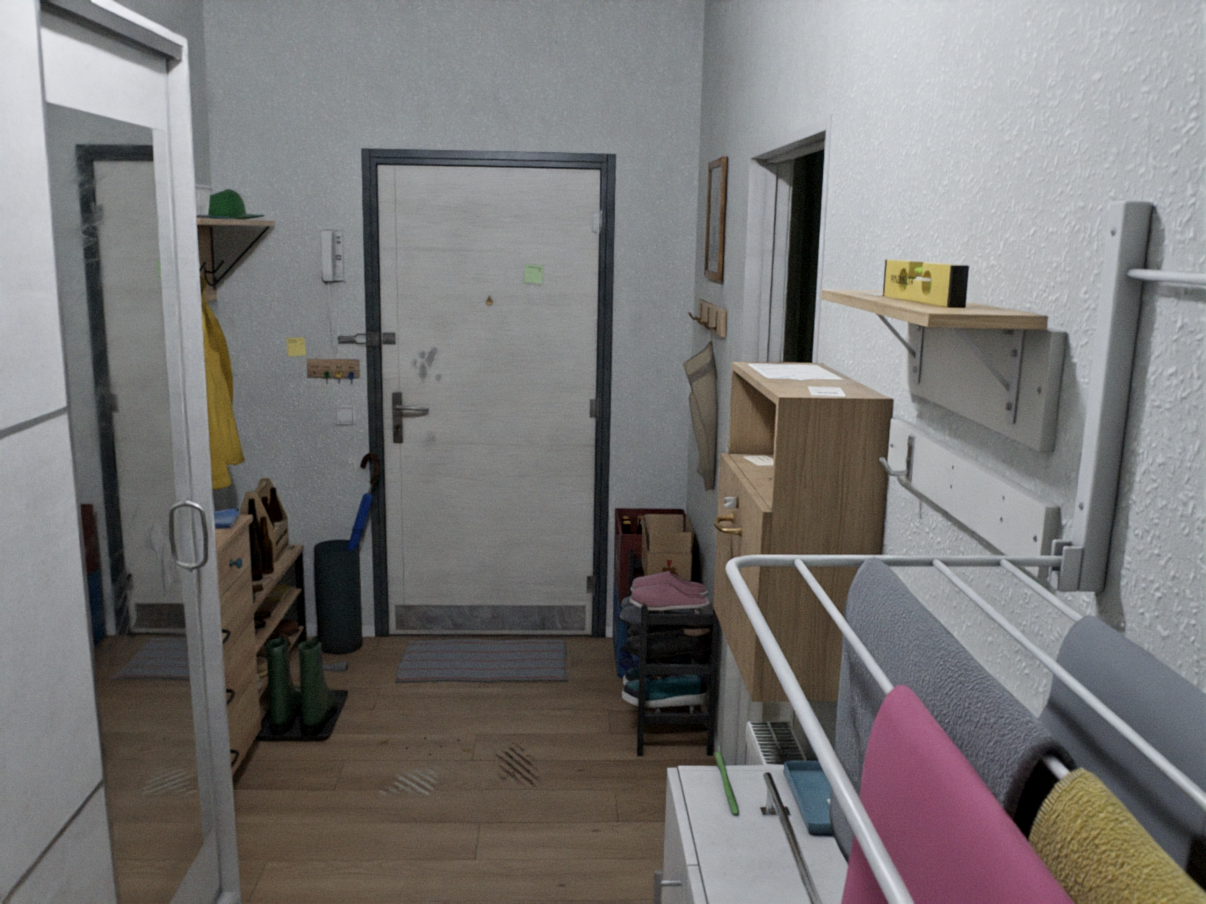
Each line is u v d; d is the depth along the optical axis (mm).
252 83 4081
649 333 4371
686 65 4146
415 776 3424
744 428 2221
